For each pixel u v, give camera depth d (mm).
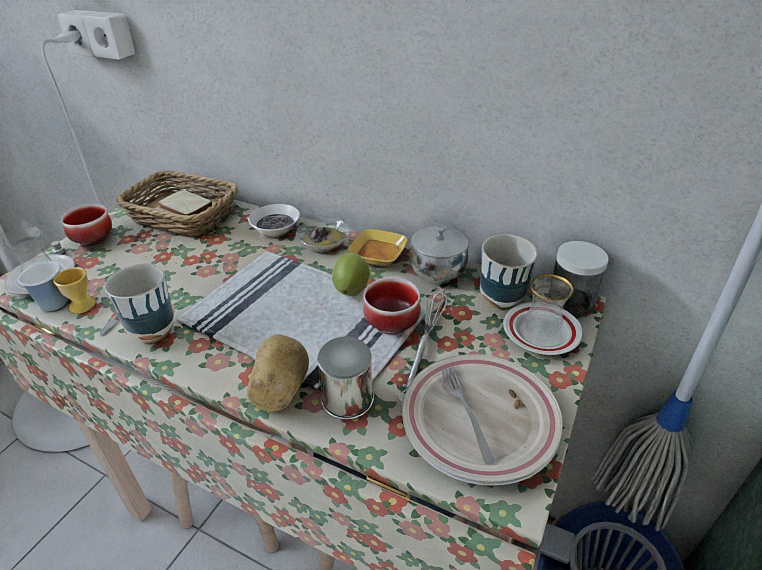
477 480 568
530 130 769
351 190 978
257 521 1201
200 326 797
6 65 1242
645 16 627
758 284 739
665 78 654
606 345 913
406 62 797
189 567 1234
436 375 693
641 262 802
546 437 614
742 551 842
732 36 598
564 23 672
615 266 825
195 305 836
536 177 804
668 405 832
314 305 833
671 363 874
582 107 719
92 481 1414
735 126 647
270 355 648
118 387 760
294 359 660
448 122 819
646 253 791
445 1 723
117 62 1069
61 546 1270
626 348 898
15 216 1643
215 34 923
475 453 607
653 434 855
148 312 727
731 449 912
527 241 794
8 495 1377
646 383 918
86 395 843
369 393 660
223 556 1255
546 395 662
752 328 777
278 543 1281
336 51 837
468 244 928
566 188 792
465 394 676
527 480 593
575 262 765
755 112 628
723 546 930
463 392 670
